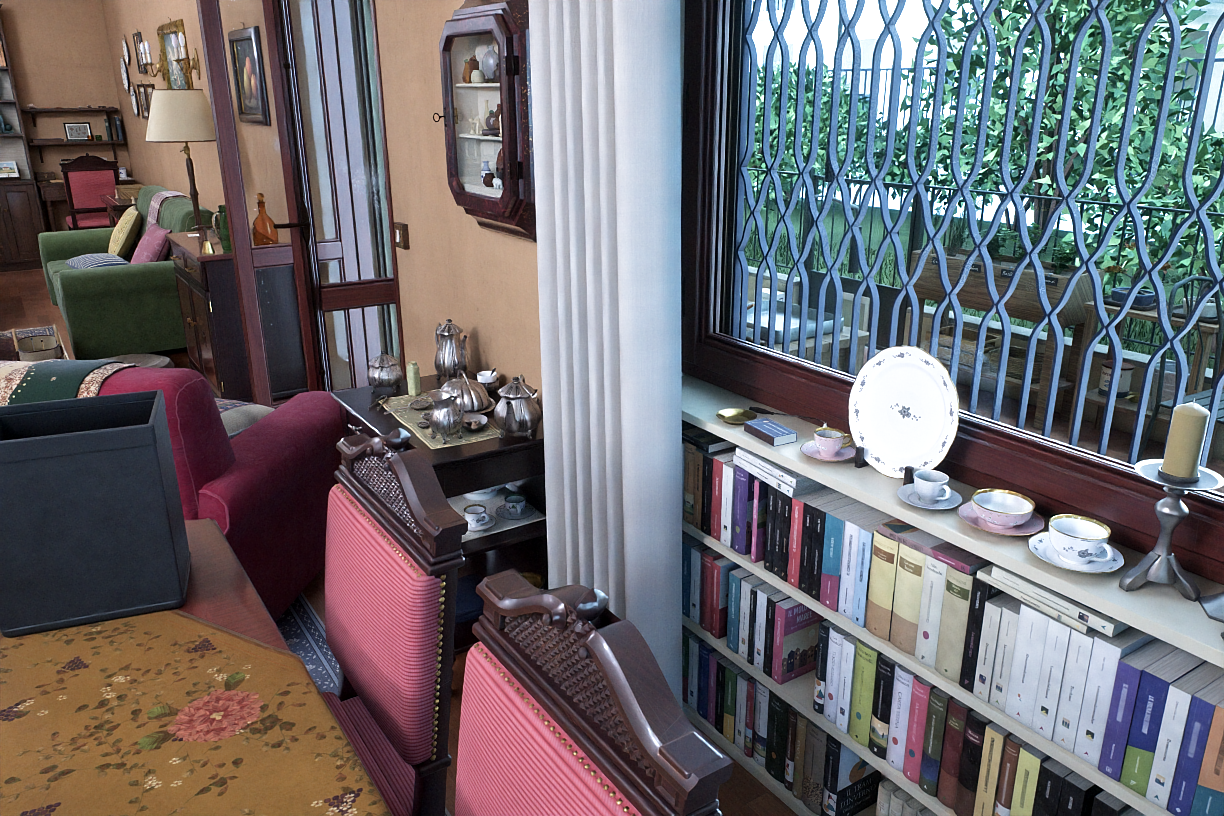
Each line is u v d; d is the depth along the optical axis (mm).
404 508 1498
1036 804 1611
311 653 2791
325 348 3536
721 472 2191
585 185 2064
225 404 3078
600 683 1014
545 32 2109
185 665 1414
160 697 1341
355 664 1588
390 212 3440
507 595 1188
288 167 3261
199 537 1819
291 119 3230
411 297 3446
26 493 1432
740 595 2220
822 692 2035
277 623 2949
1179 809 1398
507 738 1109
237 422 3006
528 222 2450
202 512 2504
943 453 1759
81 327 5509
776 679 2160
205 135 5191
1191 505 1461
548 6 2094
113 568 1511
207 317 4589
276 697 1338
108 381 2407
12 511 1433
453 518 1400
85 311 5498
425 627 1412
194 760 1215
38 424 1576
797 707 2096
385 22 3170
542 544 2803
